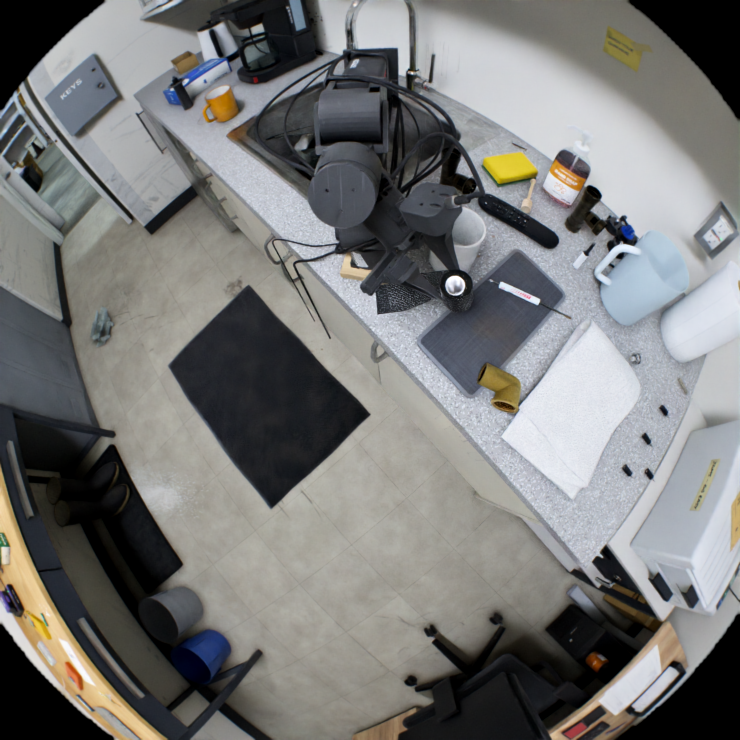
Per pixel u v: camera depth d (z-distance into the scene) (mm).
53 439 1161
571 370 462
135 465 1413
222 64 798
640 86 275
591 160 523
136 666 811
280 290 1592
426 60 633
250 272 1637
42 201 1658
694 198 345
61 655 349
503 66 496
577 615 970
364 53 332
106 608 972
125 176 1342
